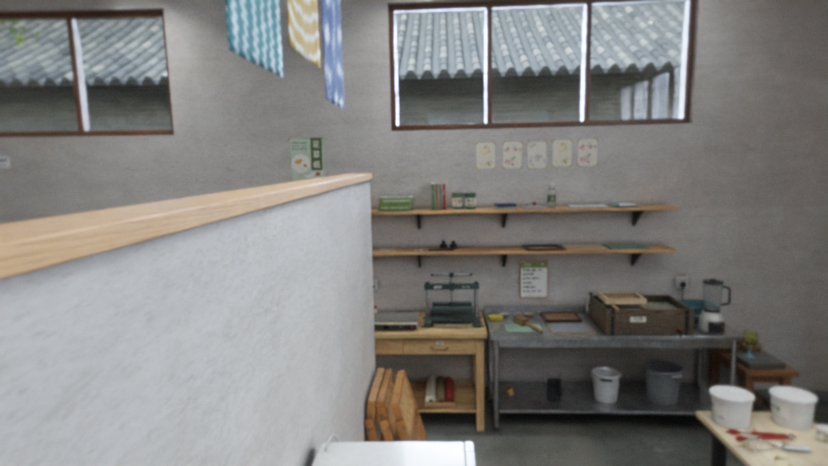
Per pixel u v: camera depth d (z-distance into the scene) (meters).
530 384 4.780
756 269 4.662
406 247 4.770
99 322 0.631
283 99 4.661
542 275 4.735
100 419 0.632
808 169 4.545
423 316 4.615
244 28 1.264
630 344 4.206
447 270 4.779
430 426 4.431
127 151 4.775
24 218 4.887
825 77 4.454
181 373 0.820
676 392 4.353
